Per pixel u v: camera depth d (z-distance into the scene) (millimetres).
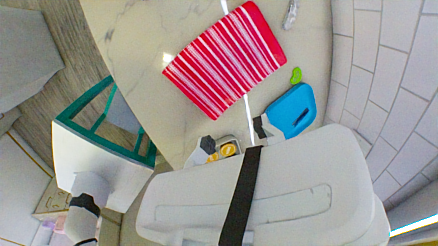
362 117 294
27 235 516
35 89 579
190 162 148
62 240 753
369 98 253
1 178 476
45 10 440
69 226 219
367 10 155
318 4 240
